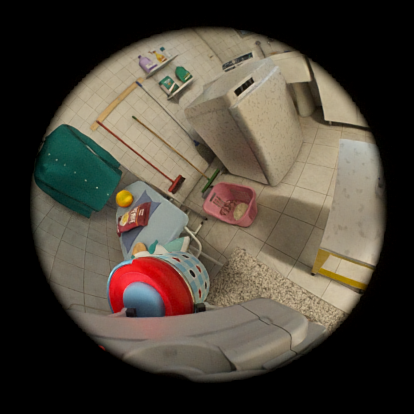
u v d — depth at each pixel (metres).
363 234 0.213
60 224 0.572
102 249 0.728
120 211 1.009
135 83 1.176
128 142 1.415
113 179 0.878
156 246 0.379
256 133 0.888
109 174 0.849
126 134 1.370
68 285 0.336
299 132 1.210
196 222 1.747
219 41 1.269
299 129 1.201
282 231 1.092
